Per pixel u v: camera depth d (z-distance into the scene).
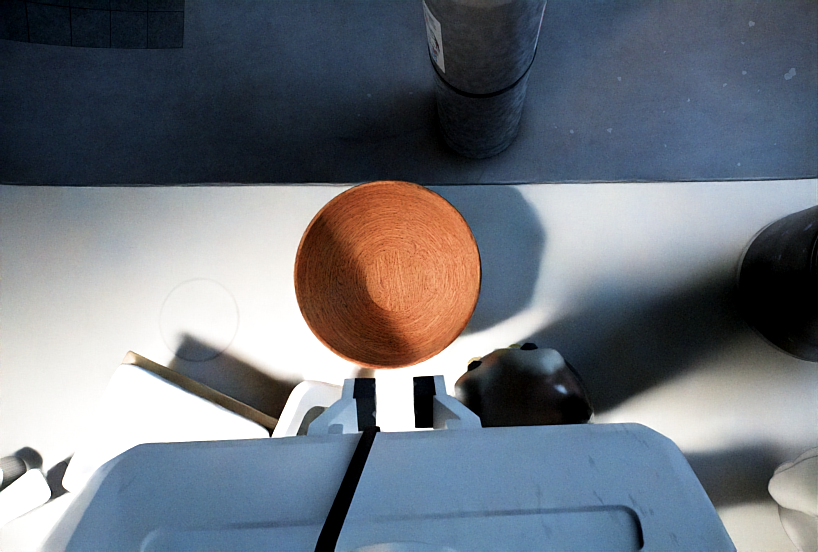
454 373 0.365
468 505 0.158
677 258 0.357
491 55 0.830
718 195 0.358
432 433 0.187
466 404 0.258
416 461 0.174
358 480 0.157
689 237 0.358
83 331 0.396
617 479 0.167
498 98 0.989
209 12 1.402
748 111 1.240
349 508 0.158
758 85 1.243
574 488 0.164
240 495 0.163
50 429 0.391
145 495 0.163
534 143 1.284
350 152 1.329
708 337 0.351
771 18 1.254
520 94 1.043
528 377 0.250
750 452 0.342
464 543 0.149
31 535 0.385
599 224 0.365
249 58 1.379
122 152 1.392
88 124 1.408
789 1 1.254
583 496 0.161
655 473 0.169
